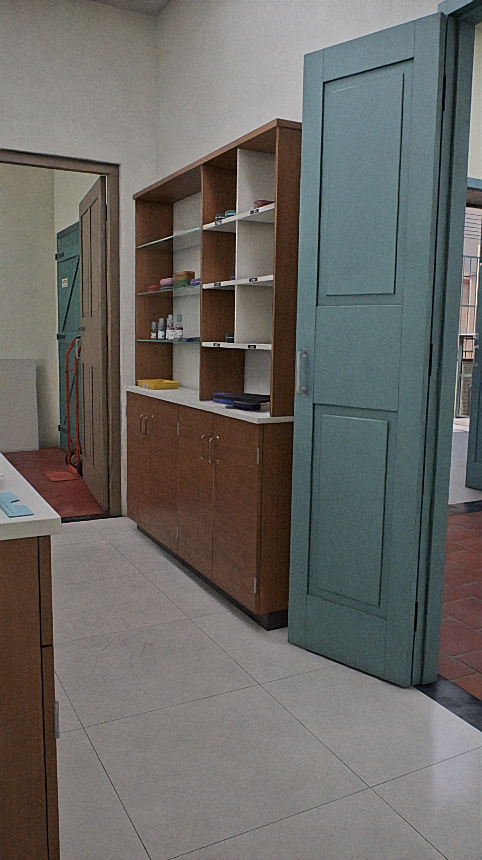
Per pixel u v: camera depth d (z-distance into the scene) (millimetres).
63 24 3815
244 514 2715
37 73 3787
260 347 2652
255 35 3023
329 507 2425
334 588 2443
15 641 990
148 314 3956
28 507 1044
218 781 1793
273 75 2906
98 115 3972
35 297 6666
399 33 2074
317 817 1663
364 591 2357
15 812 1023
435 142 2033
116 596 3051
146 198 3803
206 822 1639
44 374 6804
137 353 3956
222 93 3337
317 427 2436
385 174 2156
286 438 2636
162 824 1629
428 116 2037
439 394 2180
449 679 2356
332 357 2354
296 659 2486
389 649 2305
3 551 965
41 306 6703
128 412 3955
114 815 1656
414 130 2072
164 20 3946
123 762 1865
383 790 1767
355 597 2385
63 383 6611
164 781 1789
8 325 6584
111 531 4049
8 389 6580
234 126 3243
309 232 2369
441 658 2511
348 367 2314
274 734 2012
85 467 5229
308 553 2508
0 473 1279
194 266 3715
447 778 1819
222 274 3140
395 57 2091
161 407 3476
